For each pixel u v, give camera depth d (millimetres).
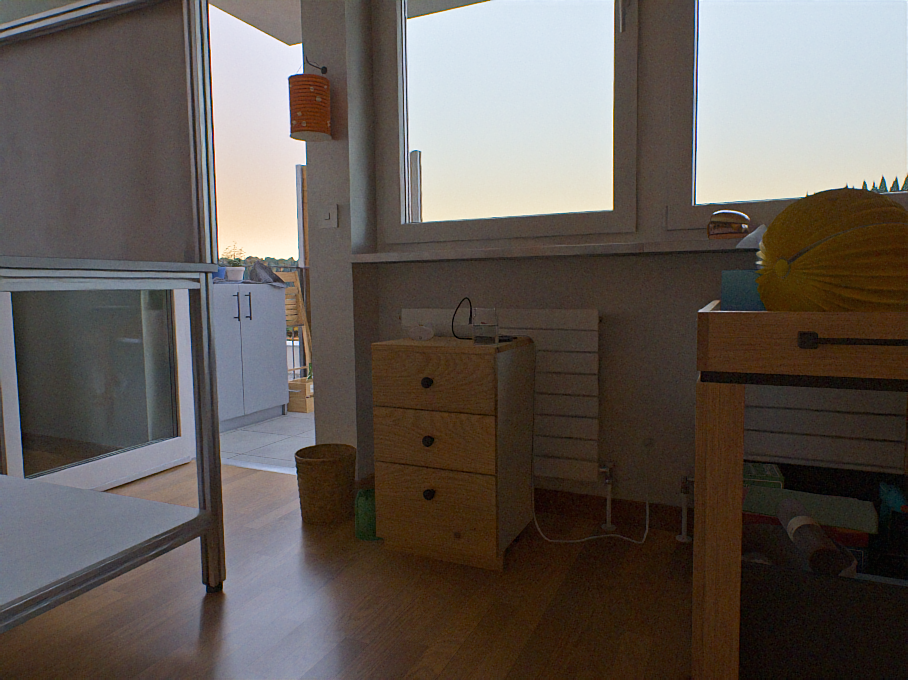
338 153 2278
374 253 2430
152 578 1757
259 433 3507
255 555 1899
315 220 2346
